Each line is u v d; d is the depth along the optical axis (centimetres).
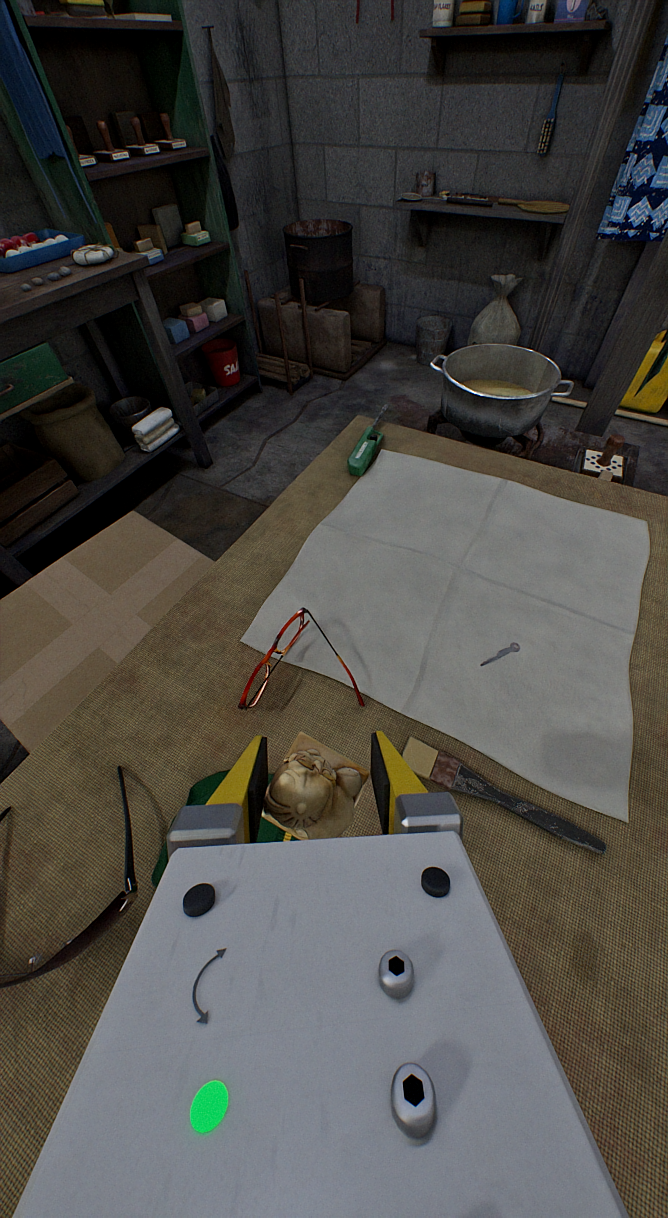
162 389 189.8
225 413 234.7
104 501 189.3
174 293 201.4
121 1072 5.4
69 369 174.1
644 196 172.2
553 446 107.6
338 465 71.6
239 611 53.1
